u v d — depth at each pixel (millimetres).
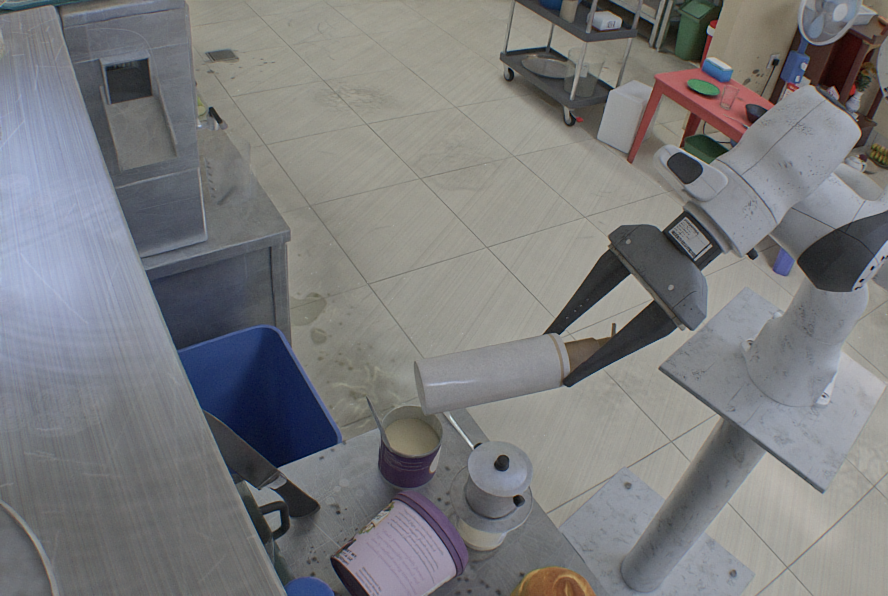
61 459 163
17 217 231
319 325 2223
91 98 965
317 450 1321
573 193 2981
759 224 602
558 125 3445
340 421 1949
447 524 703
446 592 752
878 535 1806
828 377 1060
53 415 172
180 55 1002
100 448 167
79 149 267
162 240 1196
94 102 971
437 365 650
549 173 3082
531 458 1927
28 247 220
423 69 3765
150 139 972
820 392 1080
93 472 161
